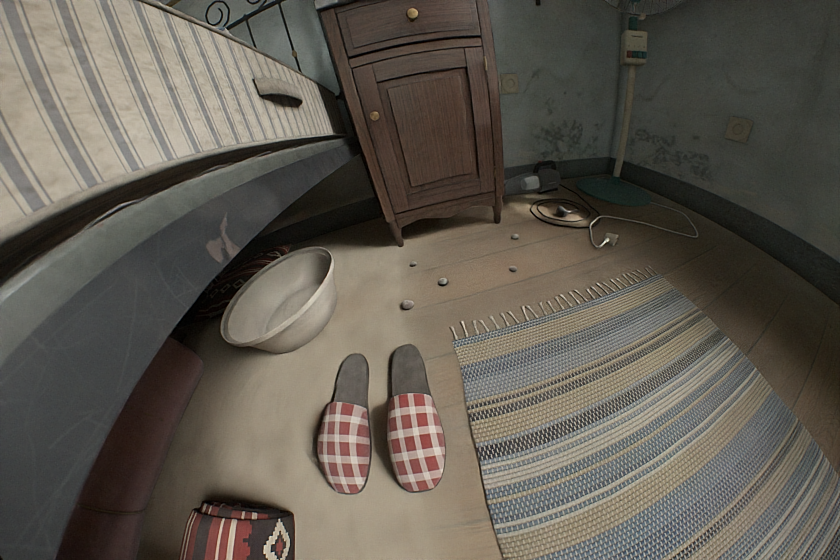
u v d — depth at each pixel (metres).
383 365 0.375
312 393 0.343
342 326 0.473
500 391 0.292
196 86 0.090
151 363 0.244
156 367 0.249
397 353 0.375
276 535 0.111
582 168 0.939
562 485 0.166
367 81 0.379
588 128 0.802
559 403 0.252
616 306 0.348
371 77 0.375
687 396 0.177
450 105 0.445
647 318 0.303
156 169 0.070
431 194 0.596
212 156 0.119
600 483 0.151
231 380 0.379
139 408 0.178
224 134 0.131
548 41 0.543
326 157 0.316
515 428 0.242
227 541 0.074
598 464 0.170
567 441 0.207
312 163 0.259
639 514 0.103
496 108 0.460
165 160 0.077
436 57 0.364
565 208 0.714
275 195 0.167
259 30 0.382
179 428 0.265
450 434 0.260
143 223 0.057
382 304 0.508
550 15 0.468
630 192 0.679
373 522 0.170
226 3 0.272
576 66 0.607
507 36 0.536
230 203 0.111
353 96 0.397
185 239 0.075
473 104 0.448
